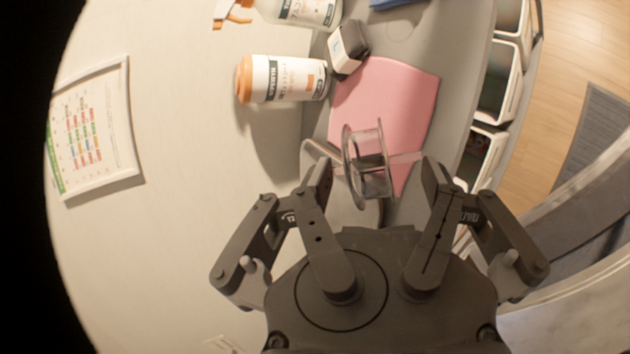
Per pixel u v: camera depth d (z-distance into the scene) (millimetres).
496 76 808
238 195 403
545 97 734
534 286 56
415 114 236
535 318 250
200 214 329
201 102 261
